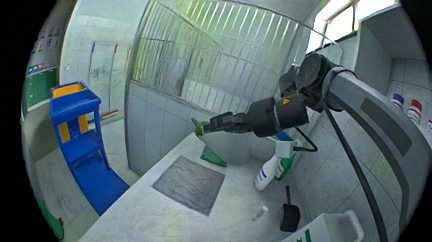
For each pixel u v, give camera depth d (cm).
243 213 39.4
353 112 7.9
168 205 32.8
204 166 56.7
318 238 14.3
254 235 31.2
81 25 47.4
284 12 180.7
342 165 36.4
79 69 79.6
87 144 71.1
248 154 29.6
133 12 119.0
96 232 10.6
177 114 83.6
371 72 20.5
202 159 60.8
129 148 110.7
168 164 49.3
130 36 144.4
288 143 17.7
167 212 30.4
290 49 224.1
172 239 22.8
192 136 76.0
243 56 250.5
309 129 76.7
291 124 20.5
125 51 151.7
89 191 58.5
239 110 176.7
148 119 91.2
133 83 85.2
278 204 47.0
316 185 47.0
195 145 69.0
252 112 23.1
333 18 85.4
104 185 76.8
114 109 178.1
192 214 33.3
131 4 104.2
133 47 74.1
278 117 20.9
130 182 108.2
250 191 51.0
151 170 42.5
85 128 78.2
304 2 120.7
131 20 126.3
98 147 76.7
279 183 61.0
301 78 16.6
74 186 51.2
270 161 51.1
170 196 36.2
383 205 9.2
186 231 27.0
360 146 29.9
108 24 90.8
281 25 210.9
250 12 214.7
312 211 39.5
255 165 70.4
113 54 130.7
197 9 231.5
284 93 22.5
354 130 35.8
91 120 126.5
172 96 82.5
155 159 103.6
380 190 13.3
